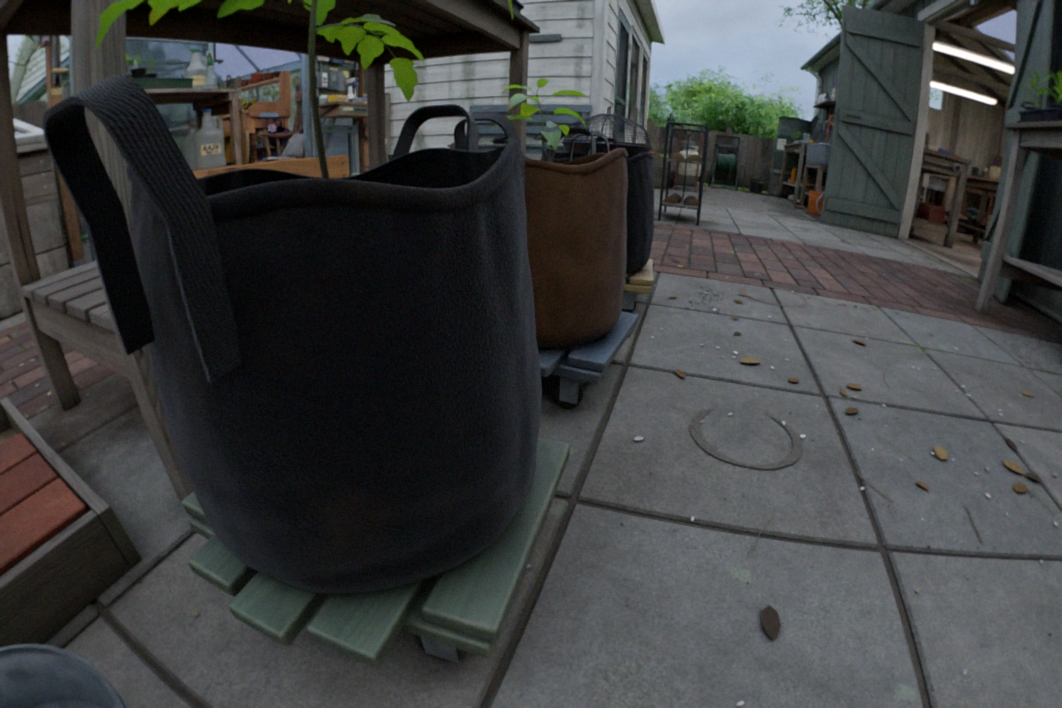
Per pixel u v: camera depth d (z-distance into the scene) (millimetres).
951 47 3241
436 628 294
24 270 490
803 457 633
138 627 299
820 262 2019
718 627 381
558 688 327
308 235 194
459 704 306
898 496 537
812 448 653
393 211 218
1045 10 1079
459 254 246
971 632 321
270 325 197
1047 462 565
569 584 433
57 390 577
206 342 178
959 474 568
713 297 1358
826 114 5504
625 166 688
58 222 1160
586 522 517
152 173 138
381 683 315
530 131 4150
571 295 657
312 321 204
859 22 2842
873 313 1318
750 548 475
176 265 157
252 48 3045
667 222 2792
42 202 1076
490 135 4352
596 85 3871
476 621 286
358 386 223
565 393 730
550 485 427
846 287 1610
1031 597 336
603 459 630
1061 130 920
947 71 4546
